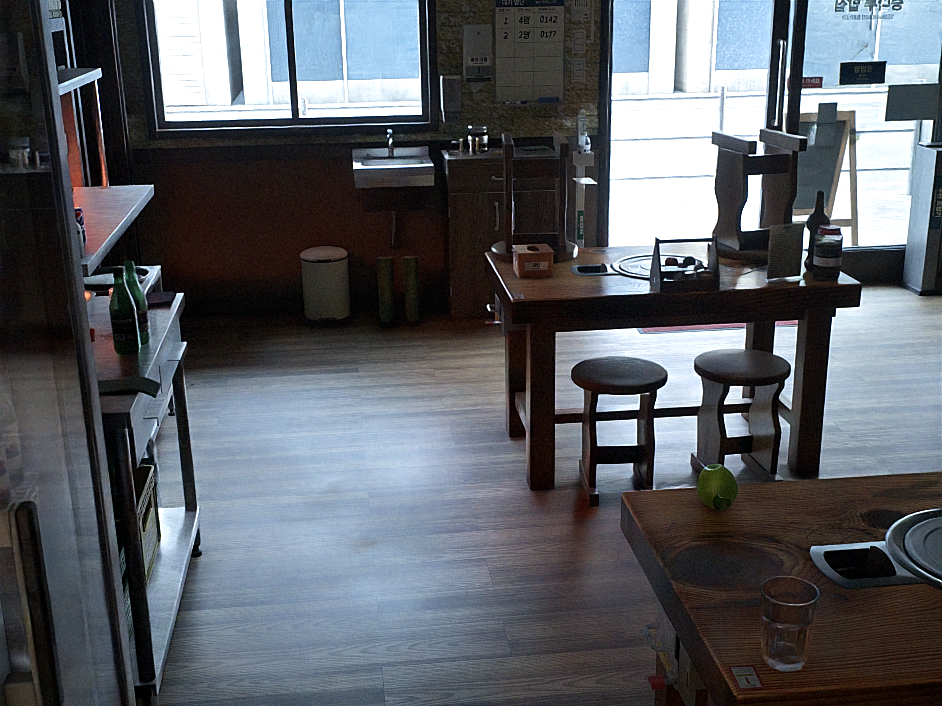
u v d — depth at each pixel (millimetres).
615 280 4018
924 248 6376
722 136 4296
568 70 6092
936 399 4895
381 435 4600
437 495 4062
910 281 6550
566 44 6050
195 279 6194
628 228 8251
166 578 3207
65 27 4643
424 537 3760
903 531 2194
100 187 4688
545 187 5905
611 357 4101
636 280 4014
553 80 6086
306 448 4485
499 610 3322
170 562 3294
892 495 2349
